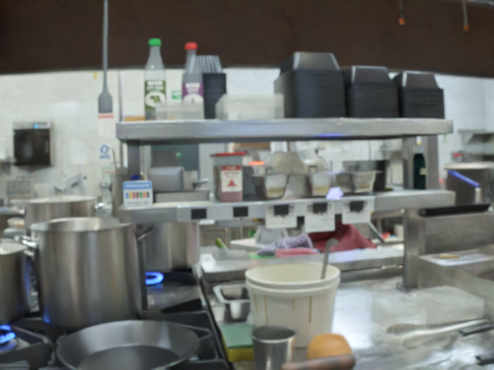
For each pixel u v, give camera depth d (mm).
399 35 3167
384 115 1235
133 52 2857
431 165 3116
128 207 1120
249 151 3575
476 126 6644
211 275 1570
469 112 6617
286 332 952
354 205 1206
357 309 1294
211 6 2933
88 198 2004
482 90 6654
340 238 2233
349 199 1200
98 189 5728
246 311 1240
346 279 1652
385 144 6376
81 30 2795
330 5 3072
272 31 3007
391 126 1227
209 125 1143
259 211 1168
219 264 1680
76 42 2792
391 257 1684
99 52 2820
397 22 3163
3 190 5516
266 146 3603
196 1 2916
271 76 6071
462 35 3263
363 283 1575
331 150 6235
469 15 3273
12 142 5522
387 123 1225
